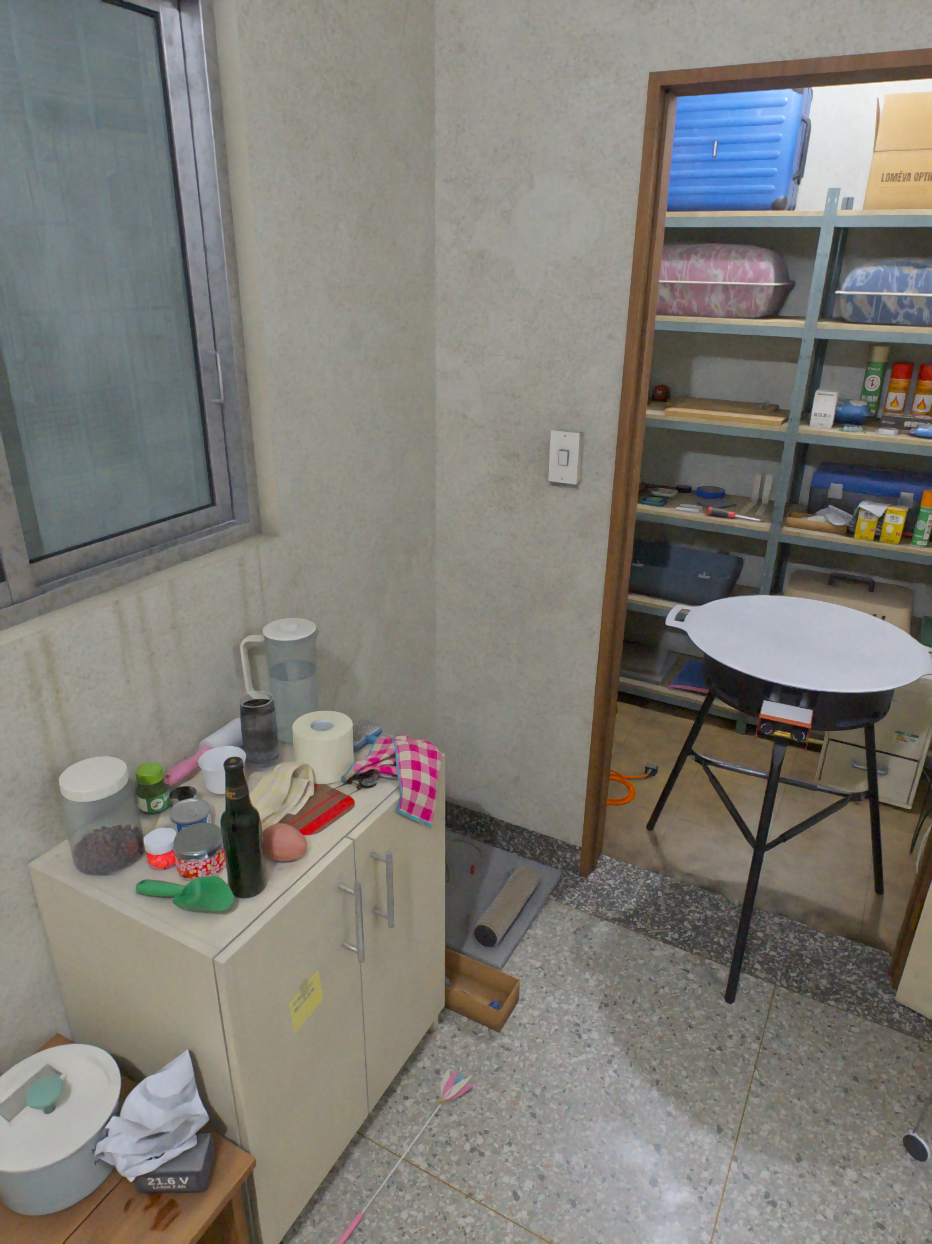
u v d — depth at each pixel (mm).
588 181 1765
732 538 3366
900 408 2843
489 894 2339
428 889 1702
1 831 1269
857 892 2413
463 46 1789
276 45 1425
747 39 1543
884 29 1443
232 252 1496
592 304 1852
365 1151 1687
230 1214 1275
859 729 2749
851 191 2761
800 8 1489
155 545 1539
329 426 1769
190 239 1464
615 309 1832
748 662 1933
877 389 2862
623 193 1740
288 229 1541
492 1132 1728
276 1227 1430
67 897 1290
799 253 2896
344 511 1881
